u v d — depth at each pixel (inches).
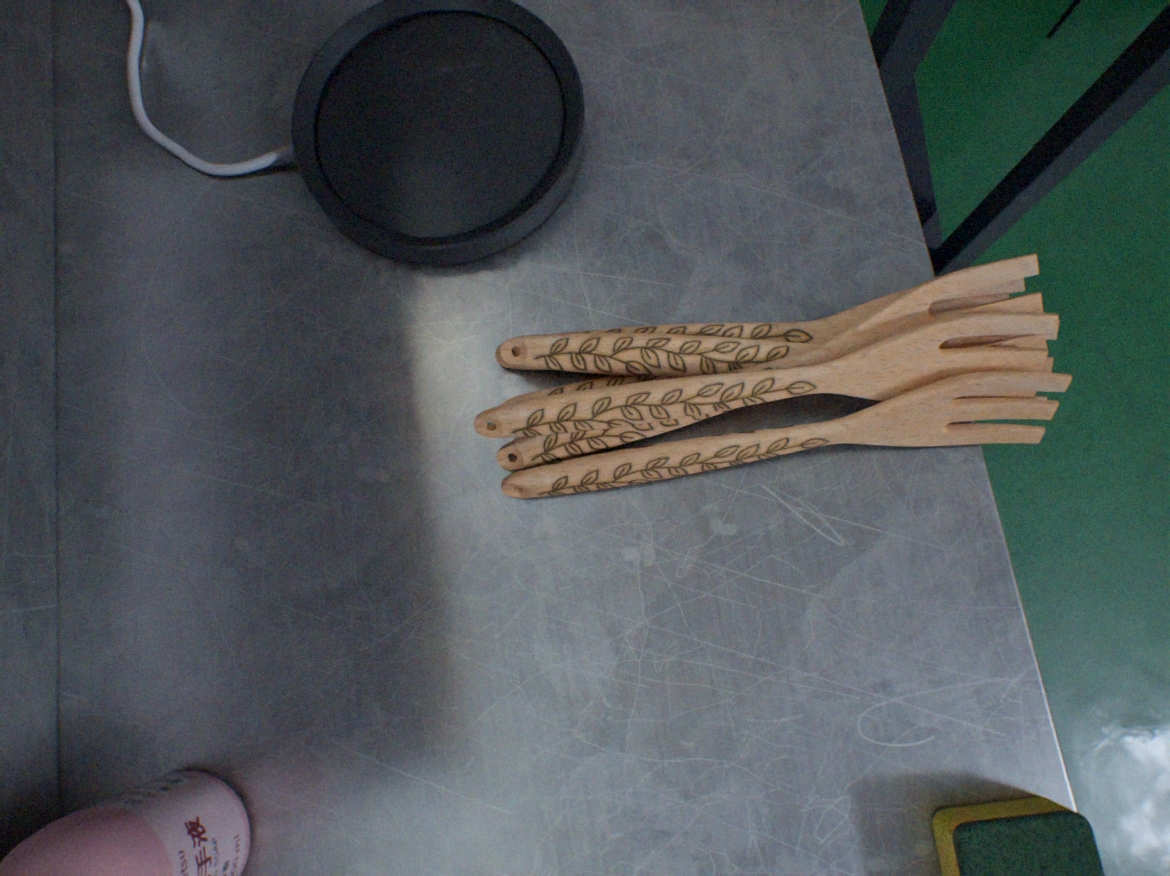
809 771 15.56
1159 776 45.85
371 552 16.78
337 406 17.50
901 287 17.66
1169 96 55.22
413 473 17.12
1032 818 14.12
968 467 16.75
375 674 16.24
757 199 18.24
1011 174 36.94
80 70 19.62
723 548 16.56
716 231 18.10
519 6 18.54
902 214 18.04
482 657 16.24
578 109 17.94
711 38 19.20
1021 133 55.00
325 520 16.96
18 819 14.75
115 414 17.64
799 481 16.80
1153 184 53.84
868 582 16.31
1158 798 45.61
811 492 16.75
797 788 15.50
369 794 15.73
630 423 15.76
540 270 18.03
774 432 15.95
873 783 15.47
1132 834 45.25
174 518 17.08
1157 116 54.92
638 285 17.88
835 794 15.45
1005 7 57.20
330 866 15.47
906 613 16.15
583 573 16.54
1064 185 54.05
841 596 16.26
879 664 15.95
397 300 18.00
